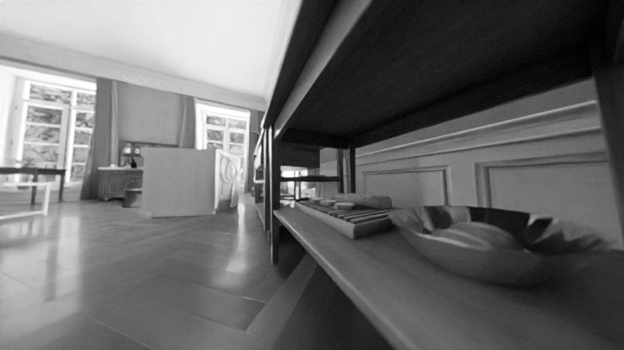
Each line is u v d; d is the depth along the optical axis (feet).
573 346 0.312
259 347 0.907
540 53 0.861
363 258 0.673
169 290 1.395
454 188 1.763
